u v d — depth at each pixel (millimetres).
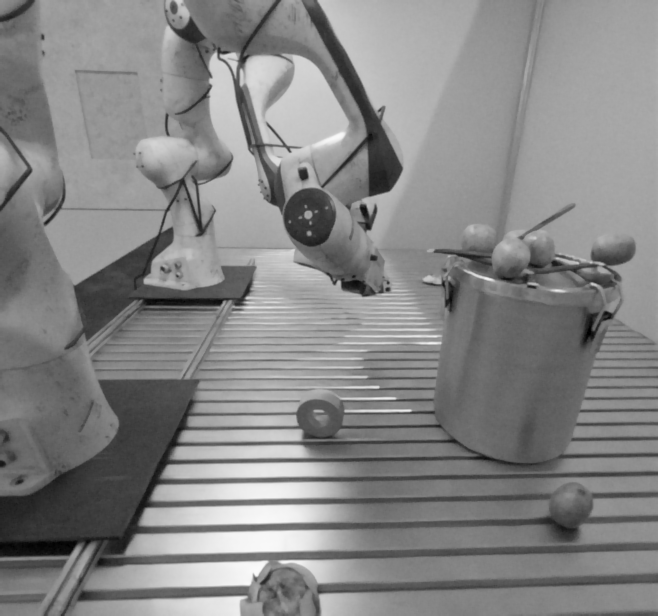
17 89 390
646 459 563
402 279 1302
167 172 973
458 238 1674
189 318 982
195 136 1013
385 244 1669
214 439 580
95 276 4083
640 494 511
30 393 450
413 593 386
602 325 461
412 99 1472
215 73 1412
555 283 489
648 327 929
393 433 601
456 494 498
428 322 986
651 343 909
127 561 417
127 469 489
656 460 561
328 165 524
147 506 480
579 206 1176
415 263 1494
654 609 378
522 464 548
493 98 1483
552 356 477
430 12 1375
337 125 1492
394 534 444
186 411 638
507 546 435
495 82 1464
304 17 438
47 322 441
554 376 488
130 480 473
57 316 451
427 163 1557
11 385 440
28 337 431
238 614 365
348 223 505
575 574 407
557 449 541
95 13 6848
